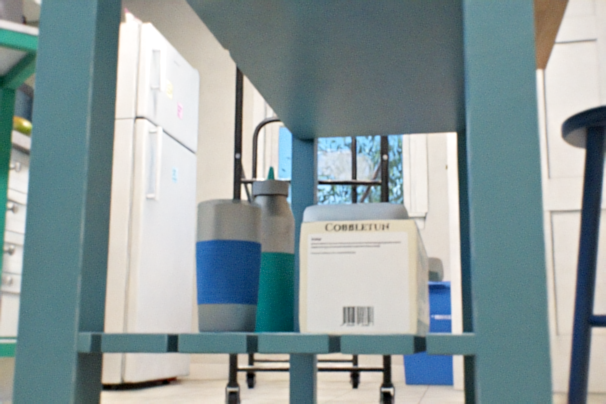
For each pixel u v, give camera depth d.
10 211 2.757
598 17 3.590
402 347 0.658
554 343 3.391
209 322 1.000
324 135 1.948
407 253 0.860
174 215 3.932
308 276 0.874
